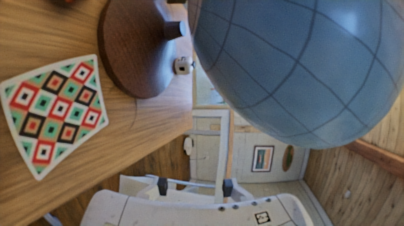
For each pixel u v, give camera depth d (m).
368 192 0.422
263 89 0.074
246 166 2.752
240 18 0.055
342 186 0.985
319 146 0.086
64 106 0.060
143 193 0.118
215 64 0.096
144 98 0.181
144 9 0.123
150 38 0.142
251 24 0.053
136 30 0.122
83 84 0.077
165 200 0.873
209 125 2.838
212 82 0.132
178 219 0.086
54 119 0.052
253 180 2.746
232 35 0.066
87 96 0.082
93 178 0.098
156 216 0.086
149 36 0.140
